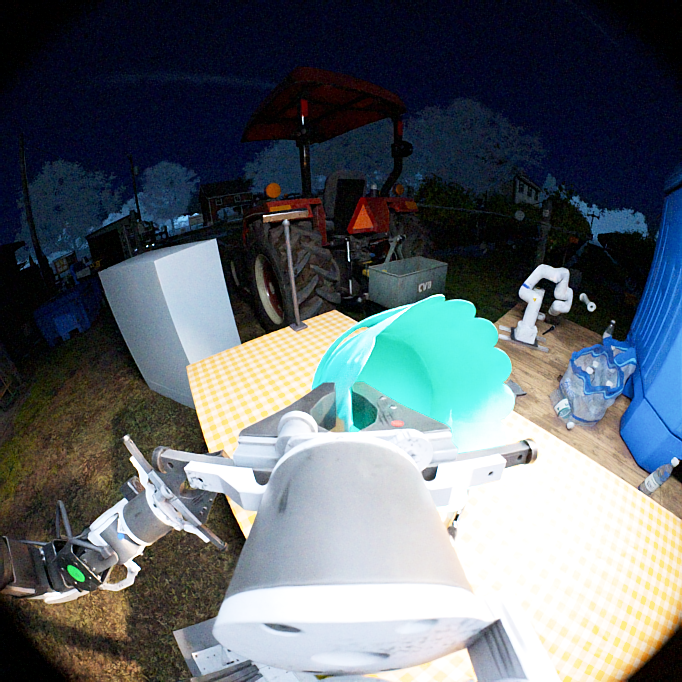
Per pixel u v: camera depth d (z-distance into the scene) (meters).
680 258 0.374
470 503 0.400
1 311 2.314
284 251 1.546
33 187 7.358
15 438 0.997
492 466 0.082
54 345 2.679
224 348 1.657
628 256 5.360
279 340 0.962
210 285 1.439
